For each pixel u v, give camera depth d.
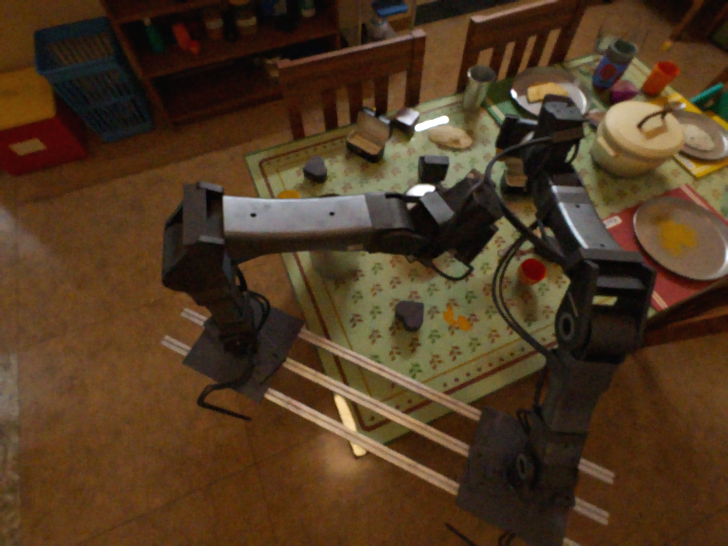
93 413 1.454
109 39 1.969
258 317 0.821
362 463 1.391
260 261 1.767
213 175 1.996
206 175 1.995
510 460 0.686
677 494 1.363
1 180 1.957
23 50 1.864
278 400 0.750
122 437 1.417
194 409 1.466
